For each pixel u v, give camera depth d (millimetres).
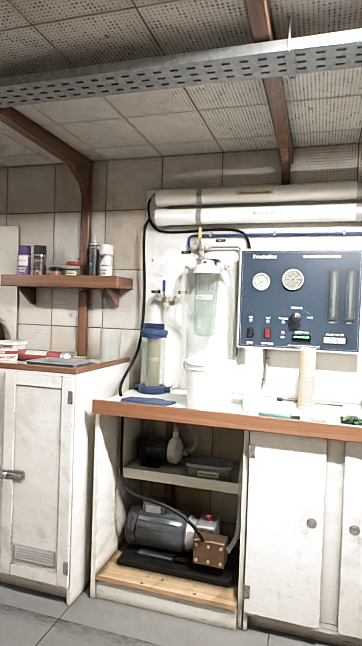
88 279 2200
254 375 1755
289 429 1587
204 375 1729
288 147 1902
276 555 1647
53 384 1796
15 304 2519
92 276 2193
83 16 1202
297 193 1985
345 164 2025
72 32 1271
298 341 1956
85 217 2369
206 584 1815
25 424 1843
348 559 1575
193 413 1688
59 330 2457
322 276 1929
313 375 1856
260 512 1661
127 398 1931
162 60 1274
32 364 1893
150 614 1775
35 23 1236
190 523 1785
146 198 2302
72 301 2432
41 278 2275
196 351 2215
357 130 1874
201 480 1915
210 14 1172
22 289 2383
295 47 1169
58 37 1297
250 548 1674
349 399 2014
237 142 2052
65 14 1194
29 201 2502
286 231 2084
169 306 2252
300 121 1804
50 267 2331
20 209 2519
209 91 1585
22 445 1848
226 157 2181
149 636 1656
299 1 1113
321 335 1933
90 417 1910
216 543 1809
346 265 1900
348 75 1448
